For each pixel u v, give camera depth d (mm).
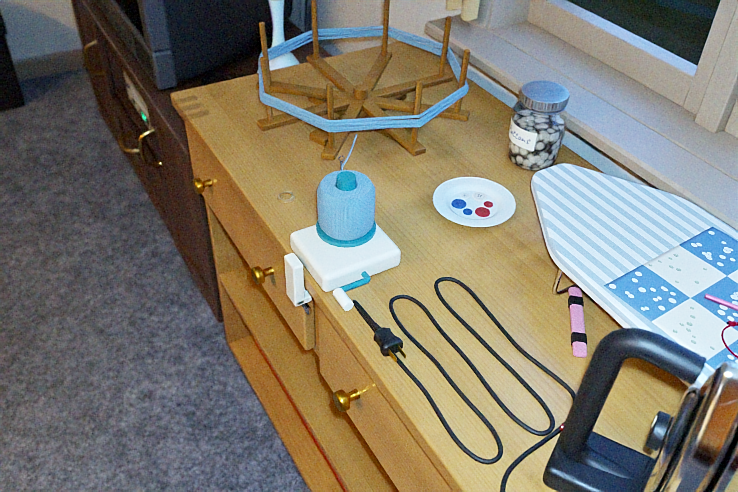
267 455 1609
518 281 917
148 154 2001
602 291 794
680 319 762
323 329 958
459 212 1018
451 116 1163
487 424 741
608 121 1107
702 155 1037
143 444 1624
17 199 2319
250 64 1779
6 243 2150
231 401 1721
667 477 594
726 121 1082
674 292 794
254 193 1051
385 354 809
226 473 1572
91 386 1746
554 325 859
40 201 2313
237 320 1666
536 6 1364
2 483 1541
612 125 1098
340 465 1198
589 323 862
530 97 1043
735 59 1017
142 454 1604
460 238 981
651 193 940
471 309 876
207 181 1259
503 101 1395
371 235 924
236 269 1566
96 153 2536
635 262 832
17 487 1535
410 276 920
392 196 1053
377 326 833
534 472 704
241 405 1713
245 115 1223
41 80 2944
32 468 1571
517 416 755
